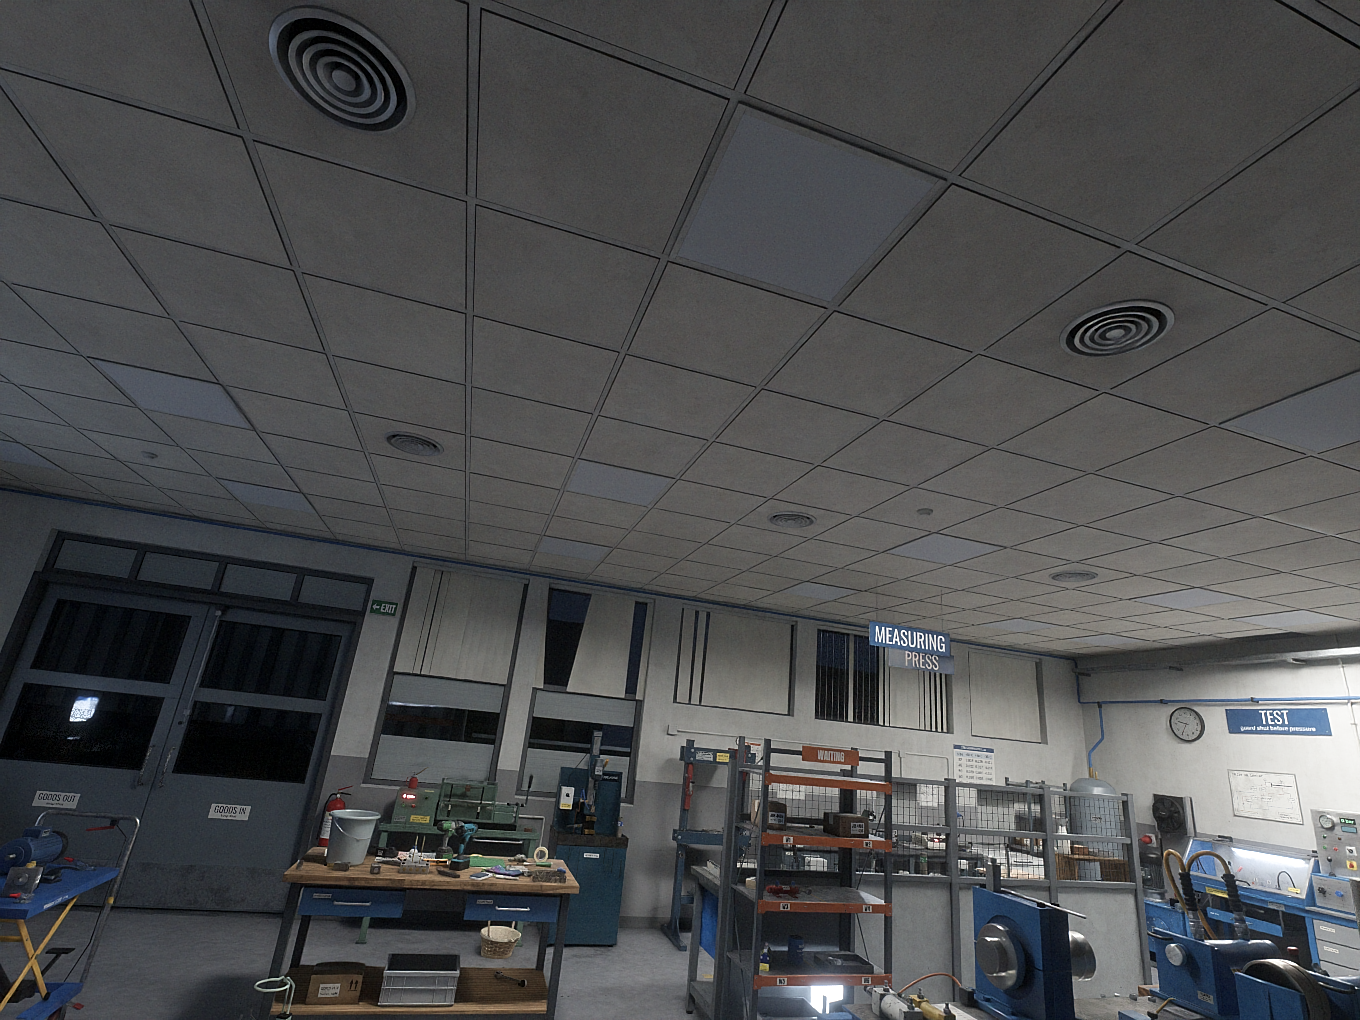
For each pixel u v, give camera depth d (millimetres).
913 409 2823
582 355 2668
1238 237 1758
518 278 2237
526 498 4493
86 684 5444
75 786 5234
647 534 5041
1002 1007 2160
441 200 1925
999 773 7726
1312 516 3481
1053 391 2576
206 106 1680
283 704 5841
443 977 3600
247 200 1996
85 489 5405
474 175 1826
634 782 6497
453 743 6169
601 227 1968
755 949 3606
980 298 2102
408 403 3252
